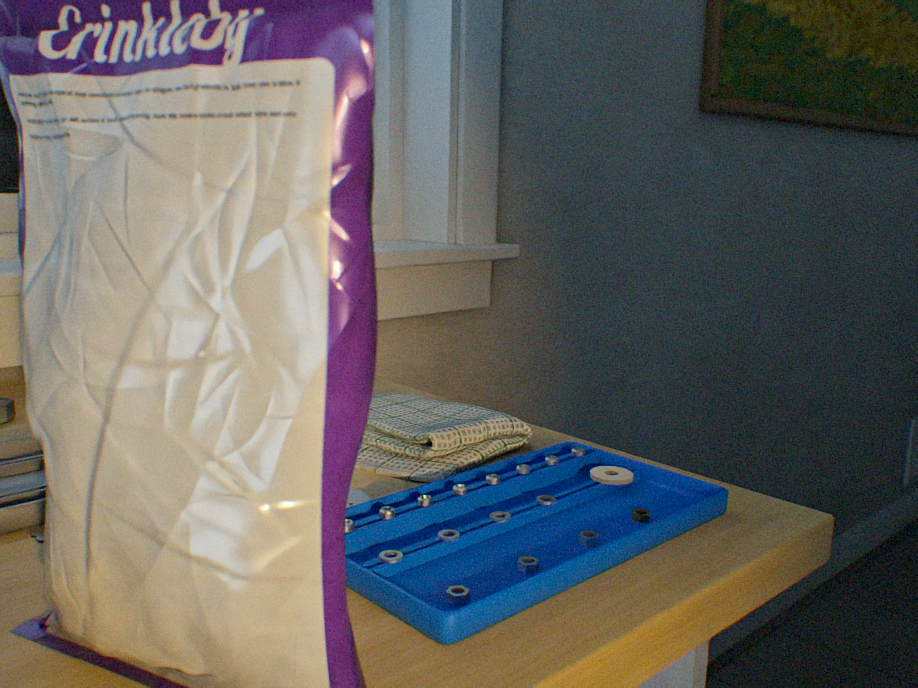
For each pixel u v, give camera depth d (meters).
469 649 0.373
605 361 1.485
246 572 0.290
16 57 0.325
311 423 0.286
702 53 1.537
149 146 0.287
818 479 2.200
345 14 0.262
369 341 0.291
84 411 0.308
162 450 0.297
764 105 1.665
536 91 1.261
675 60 1.485
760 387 1.898
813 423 2.124
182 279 0.287
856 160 2.050
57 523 0.330
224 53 0.279
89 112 0.310
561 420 1.427
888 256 2.282
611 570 0.451
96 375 0.301
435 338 1.201
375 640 0.379
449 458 0.593
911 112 2.205
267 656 0.305
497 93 1.185
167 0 0.291
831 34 1.839
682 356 1.655
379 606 0.407
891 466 2.558
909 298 2.438
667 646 0.414
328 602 0.305
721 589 0.443
